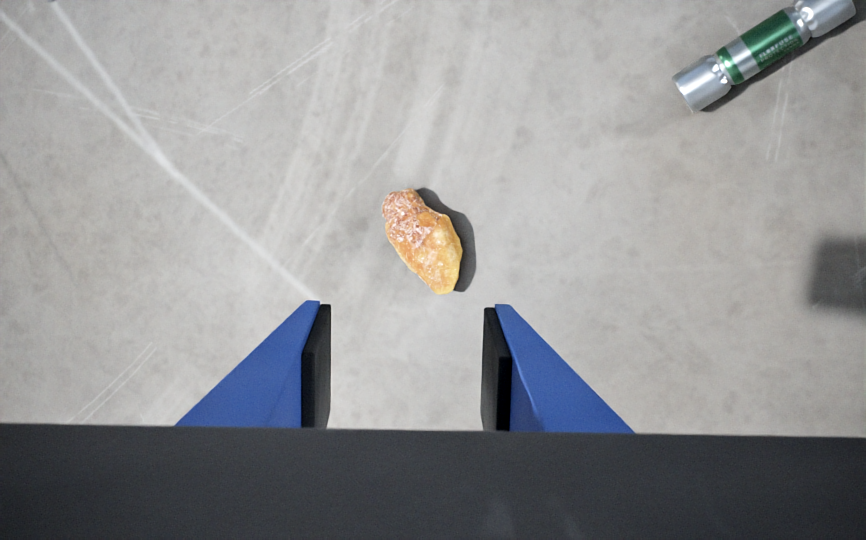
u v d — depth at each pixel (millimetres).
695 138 314
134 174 386
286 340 151
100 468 52
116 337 390
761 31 295
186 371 380
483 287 339
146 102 384
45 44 400
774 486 52
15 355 408
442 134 343
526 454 56
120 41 388
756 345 309
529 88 332
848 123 299
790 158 304
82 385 396
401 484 51
